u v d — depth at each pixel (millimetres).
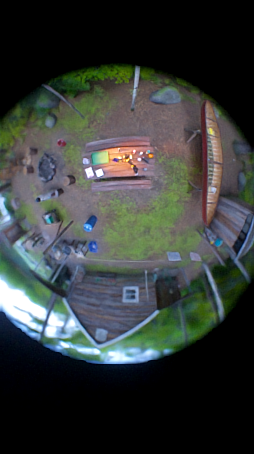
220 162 1324
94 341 1438
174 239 3714
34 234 4630
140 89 1081
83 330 1974
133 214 3345
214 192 1695
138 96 1285
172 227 3425
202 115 773
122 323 2512
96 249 4218
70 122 1900
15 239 3547
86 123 1950
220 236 2315
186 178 2457
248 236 856
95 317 2866
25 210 4009
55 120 1726
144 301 3556
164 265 4777
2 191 2677
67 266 6275
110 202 3221
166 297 4286
